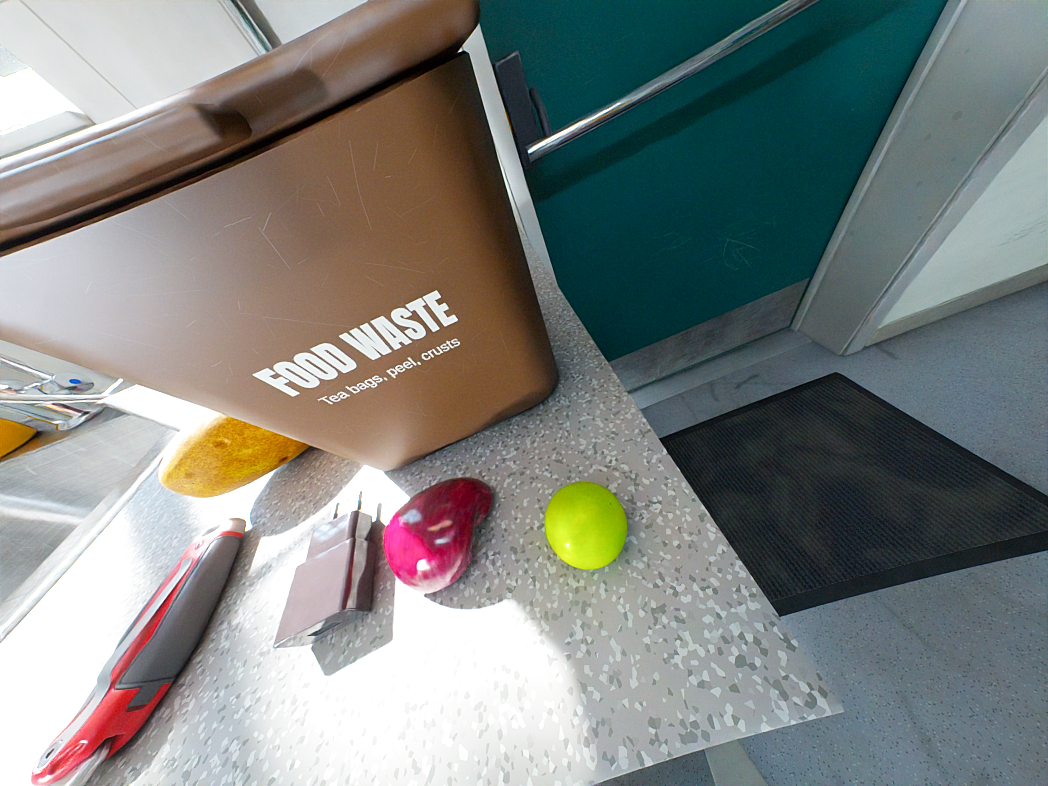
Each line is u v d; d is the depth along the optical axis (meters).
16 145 0.359
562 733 0.111
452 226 0.111
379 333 0.133
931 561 0.731
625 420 0.183
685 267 0.906
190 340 0.114
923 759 0.597
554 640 0.127
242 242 0.098
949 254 0.871
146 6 0.324
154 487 0.310
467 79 0.095
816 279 1.055
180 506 0.276
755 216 0.848
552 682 0.120
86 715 0.156
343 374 0.143
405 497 0.201
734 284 1.002
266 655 0.165
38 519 0.518
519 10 0.499
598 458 0.172
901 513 0.793
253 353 0.123
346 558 0.162
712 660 0.110
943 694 0.629
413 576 0.142
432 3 0.075
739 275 0.981
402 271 0.117
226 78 0.076
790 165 0.776
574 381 0.218
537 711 0.116
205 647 0.180
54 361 0.521
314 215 0.097
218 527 0.219
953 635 0.666
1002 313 1.037
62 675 0.202
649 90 0.523
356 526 0.179
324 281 0.112
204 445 0.212
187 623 0.180
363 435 0.177
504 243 0.127
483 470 0.194
